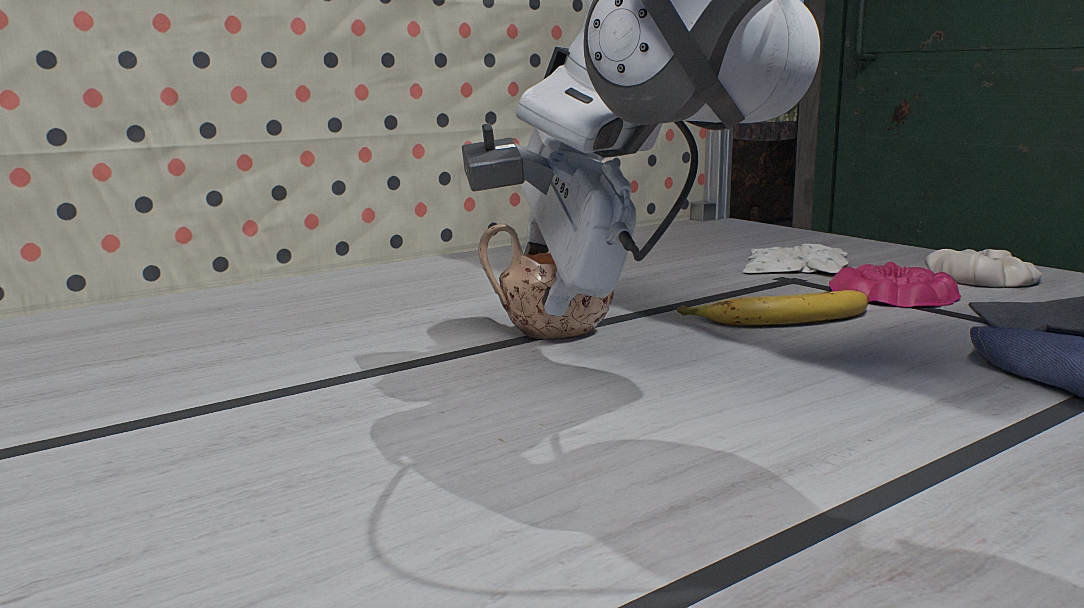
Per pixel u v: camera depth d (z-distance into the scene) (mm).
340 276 1033
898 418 601
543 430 585
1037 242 1458
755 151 2240
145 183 921
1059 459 536
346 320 849
